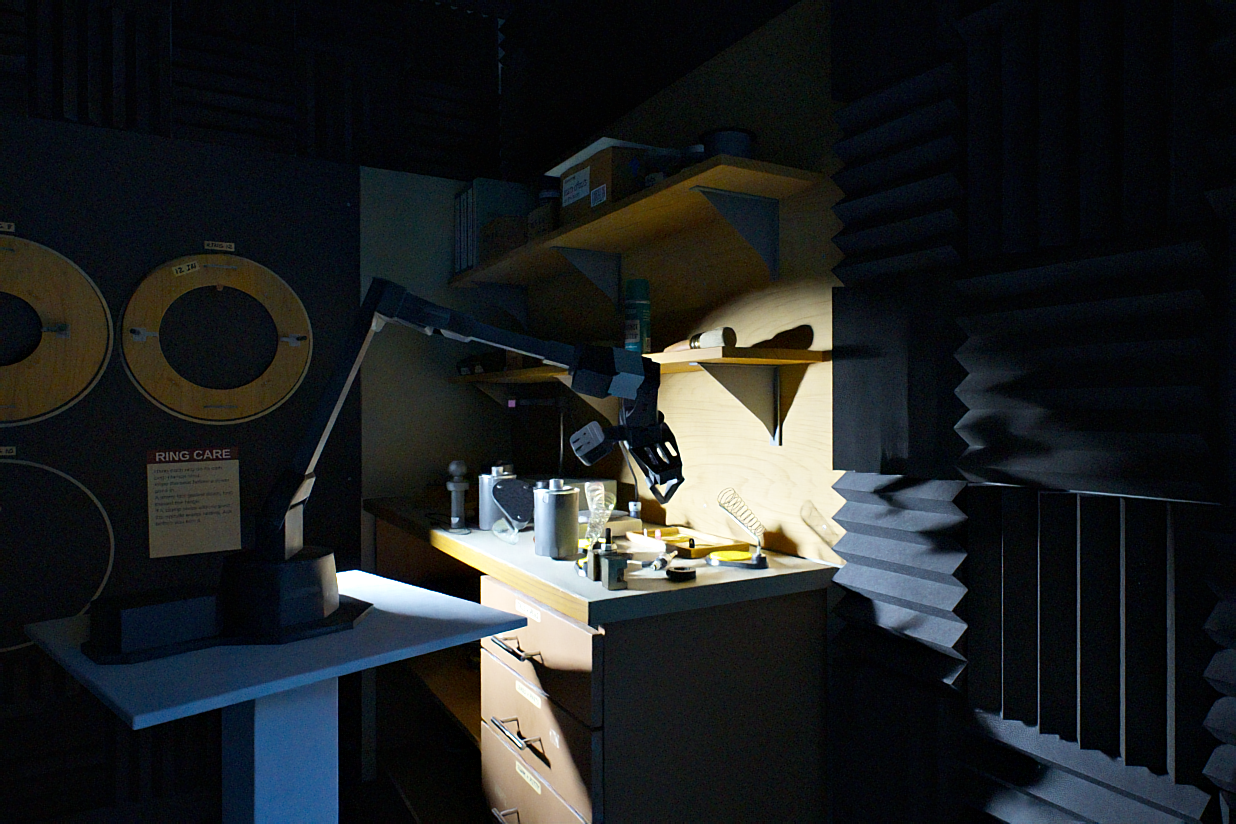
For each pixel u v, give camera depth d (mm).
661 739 1149
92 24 1957
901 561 1147
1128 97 871
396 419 2357
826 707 1313
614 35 1902
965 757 1060
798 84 1378
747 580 1208
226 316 2129
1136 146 871
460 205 2342
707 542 1512
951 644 1075
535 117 2314
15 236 1901
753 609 1234
